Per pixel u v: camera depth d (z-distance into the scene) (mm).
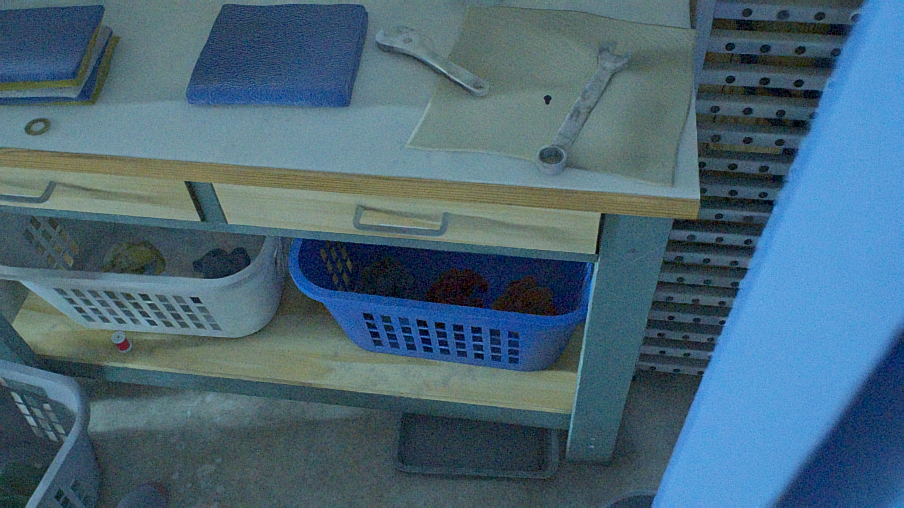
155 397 1854
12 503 1580
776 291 330
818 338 294
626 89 1136
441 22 1246
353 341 1713
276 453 1760
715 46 1238
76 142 1122
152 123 1138
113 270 1812
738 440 385
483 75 1166
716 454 418
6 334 1642
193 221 1233
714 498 426
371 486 1706
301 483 1717
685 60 1165
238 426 1802
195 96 1138
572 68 1167
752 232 1497
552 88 1144
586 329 1321
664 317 1672
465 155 1076
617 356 1366
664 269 1592
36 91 1136
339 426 1792
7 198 1181
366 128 1114
